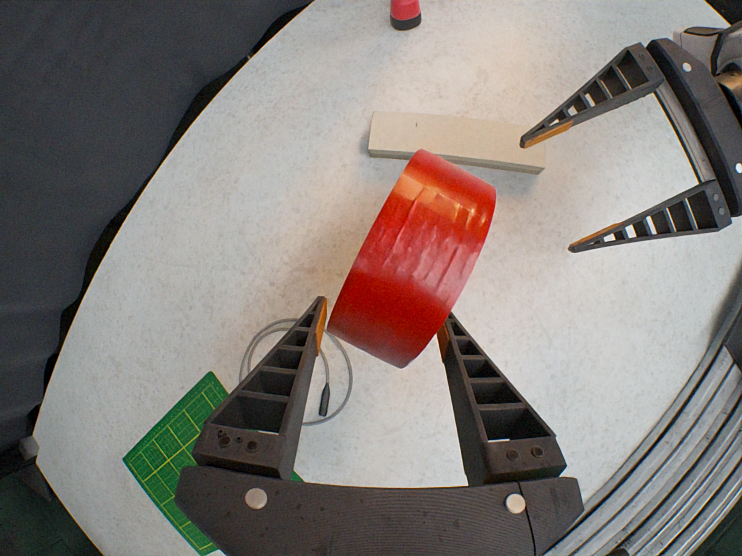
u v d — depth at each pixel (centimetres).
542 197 34.5
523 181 34.8
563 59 34.6
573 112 34.3
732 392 29.2
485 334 34.7
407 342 15.6
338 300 15.4
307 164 38.0
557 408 33.1
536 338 33.9
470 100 36.0
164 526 39.0
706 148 12.7
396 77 37.2
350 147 37.5
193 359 38.9
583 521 29.9
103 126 29.4
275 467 8.2
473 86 36.0
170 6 25.8
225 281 38.7
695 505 28.3
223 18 32.4
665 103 14.0
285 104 38.9
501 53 35.7
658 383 31.4
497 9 36.0
